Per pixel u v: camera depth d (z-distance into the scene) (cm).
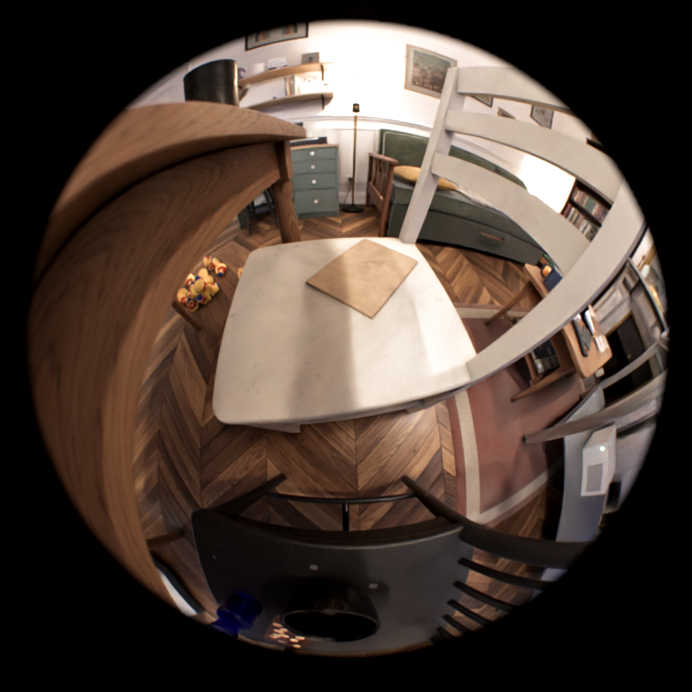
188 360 72.8
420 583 7.6
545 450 46.1
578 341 30.3
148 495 30.9
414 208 33.6
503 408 61.8
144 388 61.8
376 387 24.1
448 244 128.4
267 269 36.5
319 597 5.1
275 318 29.7
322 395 23.5
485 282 105.6
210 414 60.8
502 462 49.0
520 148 6.7
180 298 86.8
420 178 28.0
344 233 127.9
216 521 12.6
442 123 14.3
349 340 27.6
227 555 9.3
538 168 67.7
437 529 14.2
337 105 67.9
